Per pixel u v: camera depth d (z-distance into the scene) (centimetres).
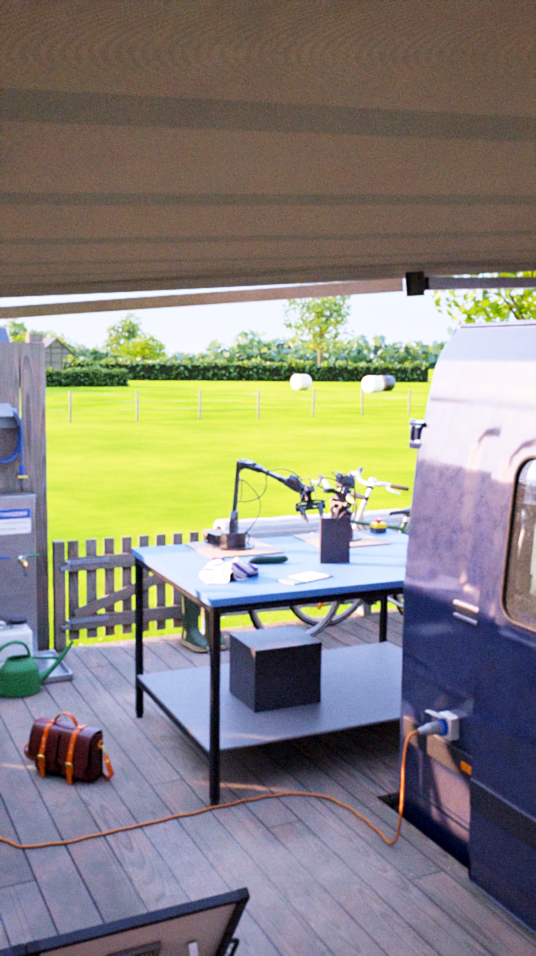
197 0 25.9
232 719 425.4
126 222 74.9
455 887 333.3
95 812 384.9
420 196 71.0
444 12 28.0
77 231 78.7
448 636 358.4
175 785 410.2
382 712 436.2
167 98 36.8
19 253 93.9
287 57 31.9
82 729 412.3
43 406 580.2
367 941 301.7
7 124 39.7
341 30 29.2
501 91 38.6
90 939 216.0
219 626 382.9
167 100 37.1
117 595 608.7
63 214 68.2
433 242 111.1
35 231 76.9
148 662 575.6
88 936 215.6
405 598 384.0
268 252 110.1
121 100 36.7
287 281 206.6
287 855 353.4
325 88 36.5
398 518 687.5
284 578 413.4
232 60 32.0
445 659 360.8
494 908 320.9
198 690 462.0
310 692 445.0
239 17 27.5
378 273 198.2
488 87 37.8
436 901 324.5
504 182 66.2
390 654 522.6
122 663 572.9
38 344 574.7
